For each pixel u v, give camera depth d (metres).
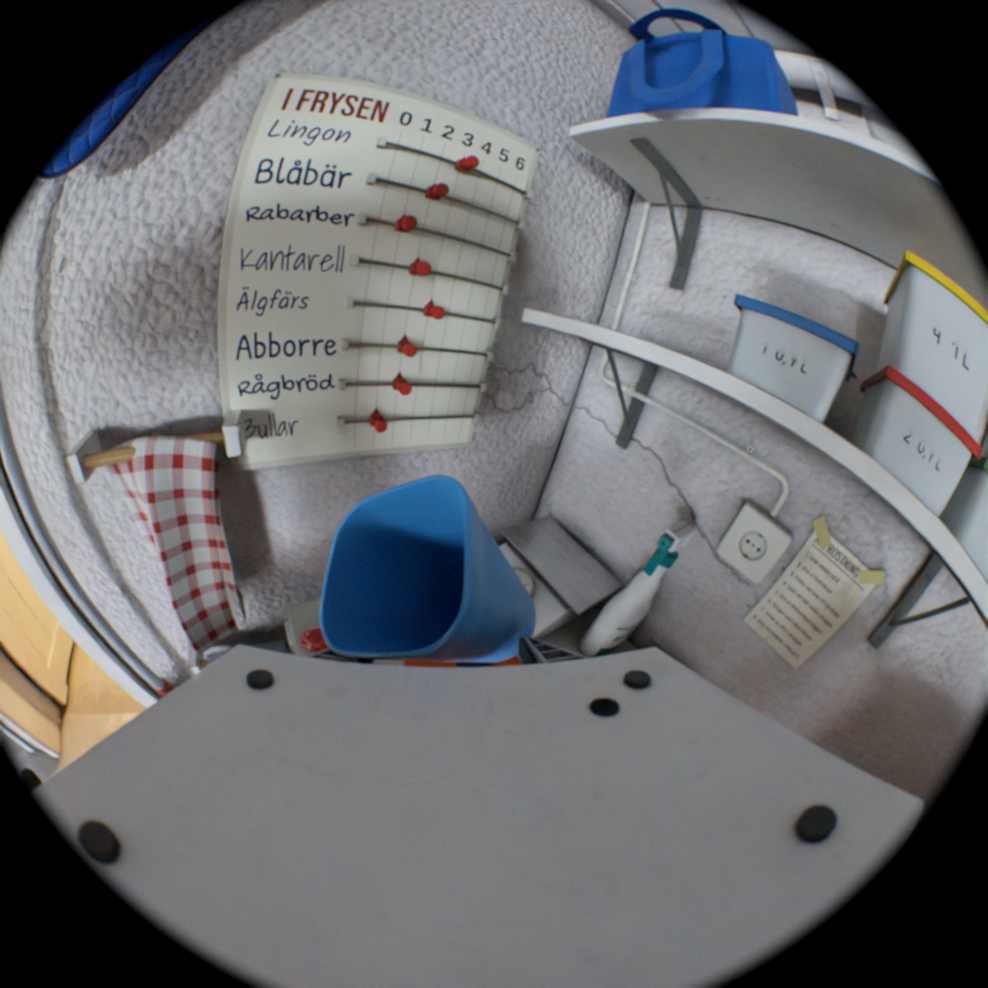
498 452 0.554
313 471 0.384
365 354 0.326
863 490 0.208
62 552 0.168
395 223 0.249
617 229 0.406
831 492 0.248
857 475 0.121
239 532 0.359
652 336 0.431
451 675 0.063
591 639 0.458
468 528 0.095
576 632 0.518
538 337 0.462
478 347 0.400
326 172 0.184
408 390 0.350
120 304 0.138
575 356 0.525
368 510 0.128
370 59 0.108
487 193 0.276
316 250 0.231
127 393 0.188
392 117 0.170
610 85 0.209
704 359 0.372
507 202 0.294
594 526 0.593
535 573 0.538
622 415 0.508
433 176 0.237
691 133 0.144
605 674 0.062
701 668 0.414
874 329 0.154
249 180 0.148
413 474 0.478
